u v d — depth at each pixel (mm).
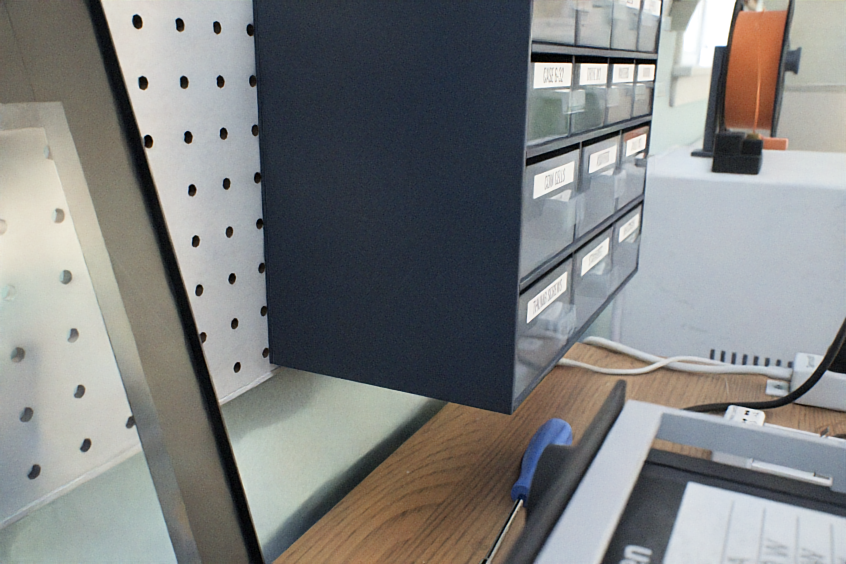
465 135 362
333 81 386
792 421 671
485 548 489
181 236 374
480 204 367
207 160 383
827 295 858
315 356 434
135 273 289
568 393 722
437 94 363
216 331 406
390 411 662
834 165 991
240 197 409
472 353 389
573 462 194
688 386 741
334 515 523
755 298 892
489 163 360
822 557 192
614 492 192
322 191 405
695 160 1031
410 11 359
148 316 291
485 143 359
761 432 227
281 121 406
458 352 392
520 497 523
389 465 589
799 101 1203
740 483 227
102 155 283
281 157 412
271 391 500
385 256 398
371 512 527
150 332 291
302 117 400
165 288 300
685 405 700
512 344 378
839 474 220
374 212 394
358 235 402
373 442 640
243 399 474
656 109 1610
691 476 230
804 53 3738
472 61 352
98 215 278
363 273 406
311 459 555
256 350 440
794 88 1205
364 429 623
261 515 508
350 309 416
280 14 391
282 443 519
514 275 368
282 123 406
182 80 366
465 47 352
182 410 299
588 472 202
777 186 854
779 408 696
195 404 306
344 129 390
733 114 1008
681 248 915
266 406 497
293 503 542
